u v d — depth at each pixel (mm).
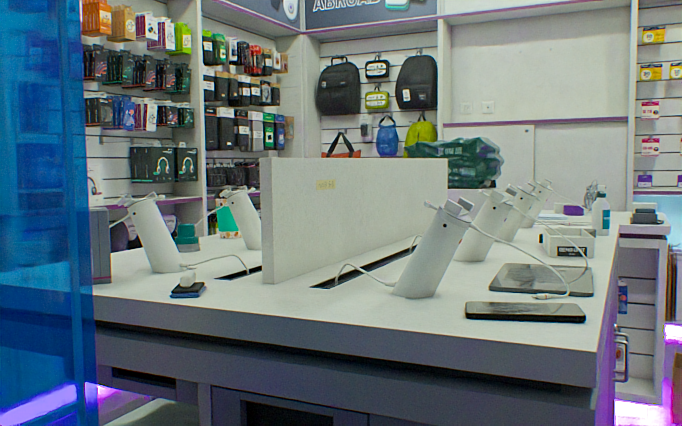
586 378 660
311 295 948
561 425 675
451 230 894
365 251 1393
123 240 3197
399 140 4617
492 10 4031
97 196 2944
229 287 1017
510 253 1356
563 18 4055
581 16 4007
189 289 942
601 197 1653
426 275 914
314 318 808
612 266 1211
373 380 770
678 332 3764
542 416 683
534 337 709
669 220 3880
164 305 910
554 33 4087
